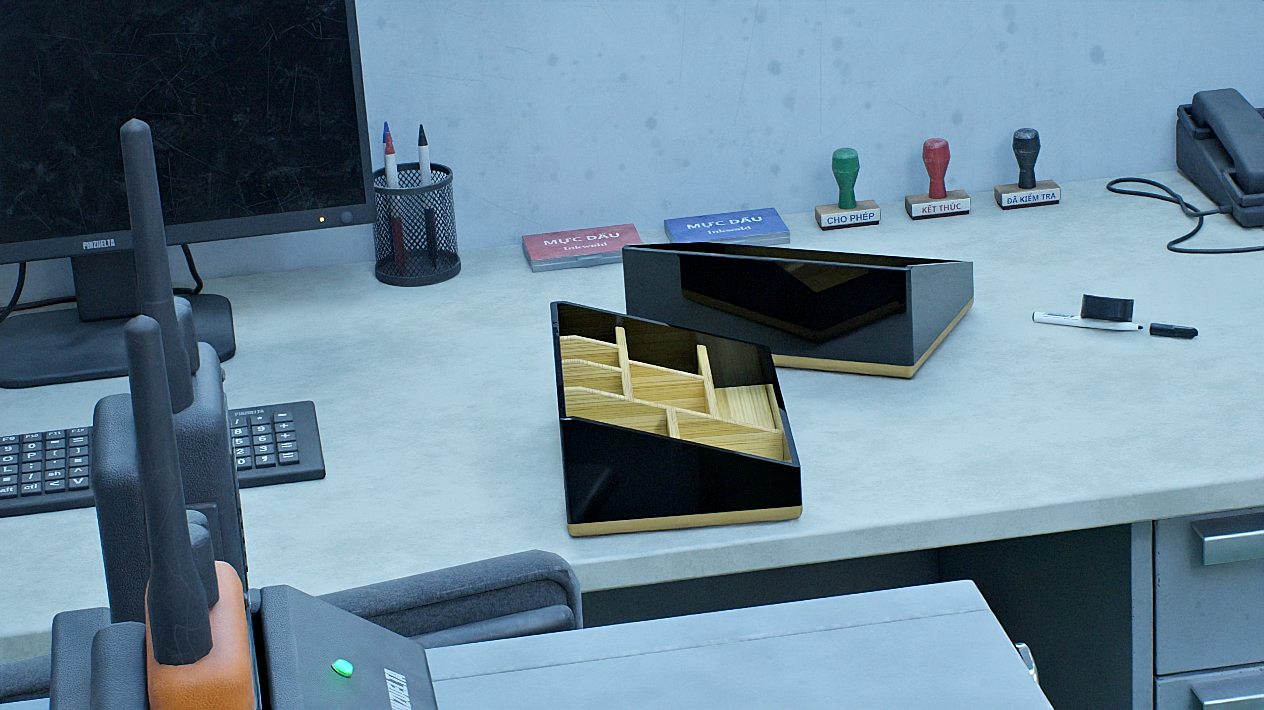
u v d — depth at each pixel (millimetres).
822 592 3157
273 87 2770
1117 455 2456
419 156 2932
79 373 2753
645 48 2992
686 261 2670
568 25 2972
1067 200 3049
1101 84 3079
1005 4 3035
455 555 2360
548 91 2992
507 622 1773
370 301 2906
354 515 2443
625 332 2583
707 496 2361
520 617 1777
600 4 2970
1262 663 2523
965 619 917
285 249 3005
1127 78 3081
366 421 2626
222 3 2742
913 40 3032
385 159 2913
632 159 3029
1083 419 2529
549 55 2980
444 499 2461
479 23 2958
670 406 2437
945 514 2373
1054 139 3091
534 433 2577
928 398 2592
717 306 2674
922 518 2370
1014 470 2441
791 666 895
